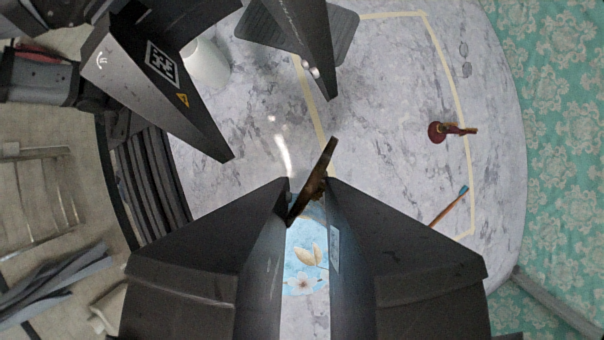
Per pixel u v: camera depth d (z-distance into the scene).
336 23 0.330
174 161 0.382
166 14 0.072
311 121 0.361
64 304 0.408
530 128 0.301
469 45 0.318
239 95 0.360
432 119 0.348
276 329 0.061
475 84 0.330
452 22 0.313
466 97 0.336
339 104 0.355
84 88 0.186
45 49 0.292
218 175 0.380
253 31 0.340
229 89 0.360
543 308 0.168
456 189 0.362
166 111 0.075
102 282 0.817
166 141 0.366
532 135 0.299
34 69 0.074
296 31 0.077
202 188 0.385
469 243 0.375
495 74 0.320
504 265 0.380
